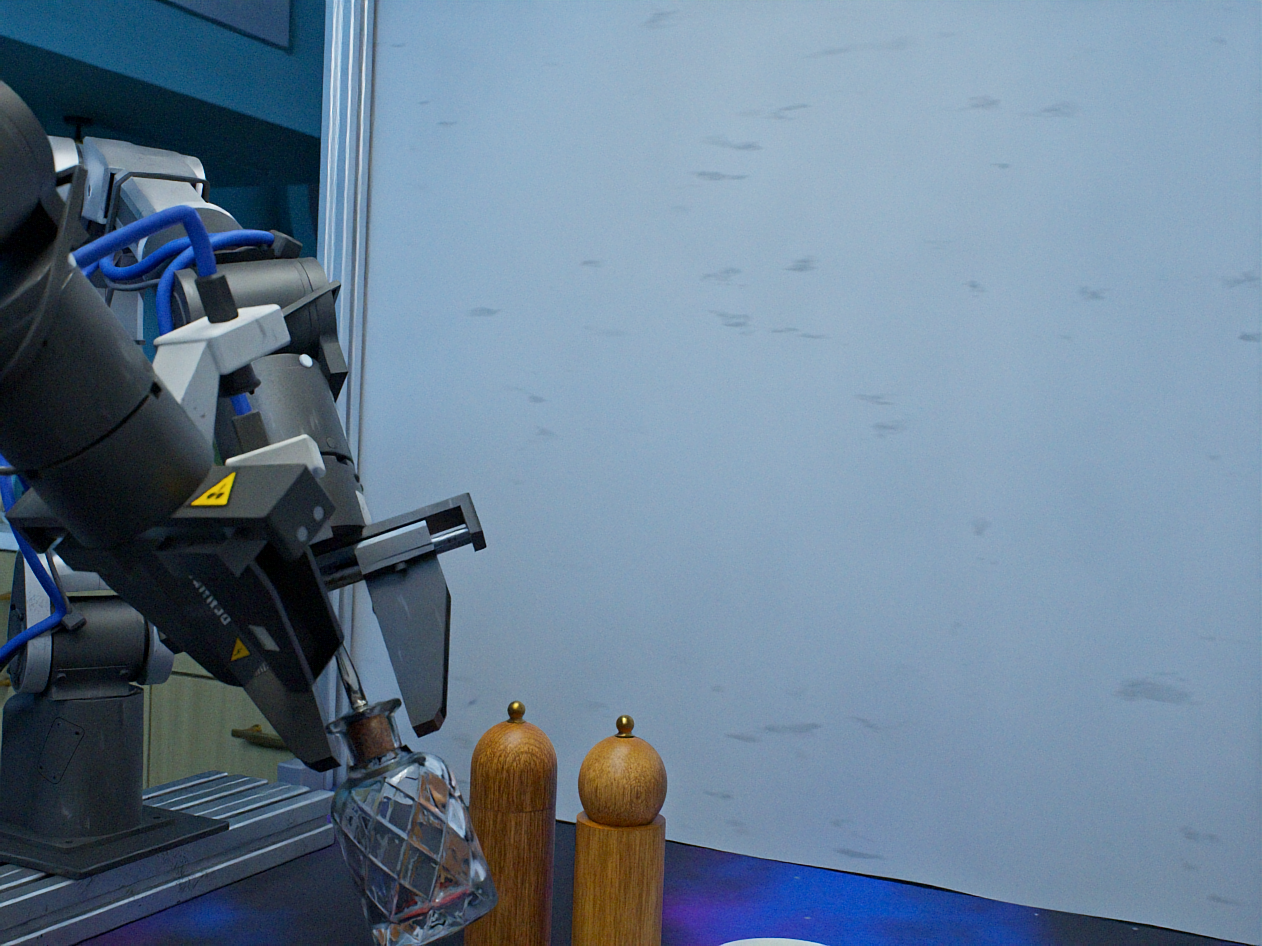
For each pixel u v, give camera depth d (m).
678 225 1.120
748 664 1.093
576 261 1.161
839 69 1.059
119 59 4.137
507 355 1.186
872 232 1.050
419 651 0.633
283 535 0.473
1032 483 0.997
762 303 1.086
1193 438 0.958
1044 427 0.994
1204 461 0.954
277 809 1.019
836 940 0.916
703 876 1.037
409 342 1.228
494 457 1.192
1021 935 0.939
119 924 0.883
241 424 0.602
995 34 1.009
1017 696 1.002
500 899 0.758
